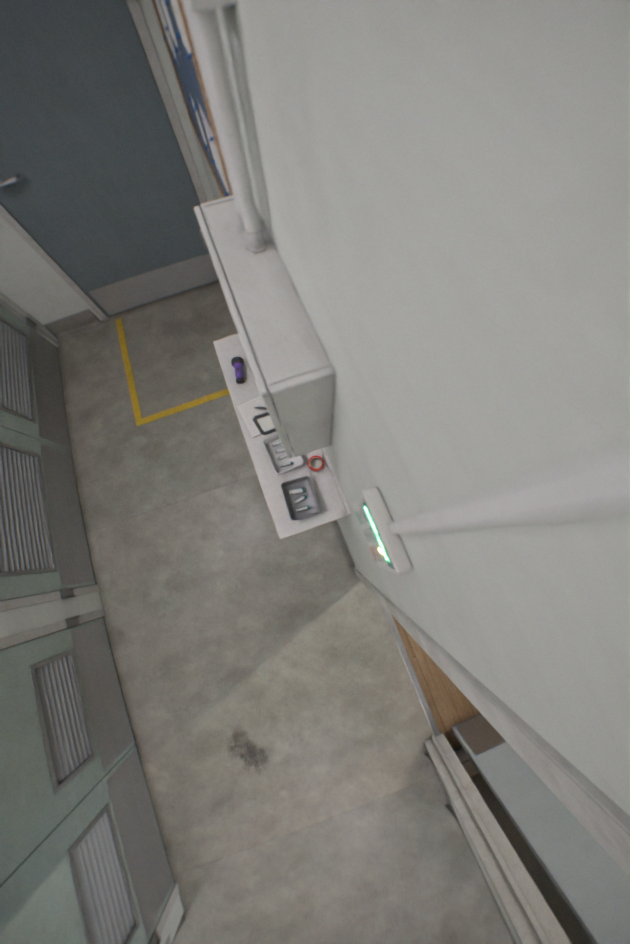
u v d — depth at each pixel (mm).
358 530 935
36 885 908
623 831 142
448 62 96
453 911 1362
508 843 940
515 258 106
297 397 490
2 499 1404
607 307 83
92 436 2057
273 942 1331
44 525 1592
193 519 1910
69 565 1651
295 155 269
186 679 1670
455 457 209
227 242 528
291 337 473
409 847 1444
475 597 257
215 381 2157
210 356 2211
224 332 2264
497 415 151
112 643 1717
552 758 198
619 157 67
